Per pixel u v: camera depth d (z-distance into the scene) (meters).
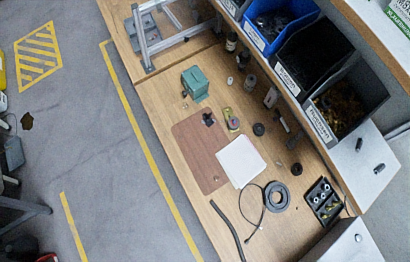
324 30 0.699
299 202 0.982
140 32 0.996
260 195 0.991
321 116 0.607
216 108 1.138
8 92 2.149
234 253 0.900
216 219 0.950
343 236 0.787
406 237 0.709
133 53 1.246
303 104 0.660
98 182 1.861
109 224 1.742
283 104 1.162
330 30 0.677
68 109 2.097
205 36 1.306
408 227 0.688
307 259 0.825
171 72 1.206
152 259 1.663
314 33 0.733
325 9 0.701
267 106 1.130
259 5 0.737
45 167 1.879
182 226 1.765
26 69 2.262
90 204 1.790
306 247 0.909
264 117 1.130
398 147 0.636
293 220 0.953
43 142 1.964
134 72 1.200
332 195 0.991
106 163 1.924
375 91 0.609
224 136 1.083
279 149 1.072
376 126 0.696
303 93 0.641
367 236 0.785
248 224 0.945
